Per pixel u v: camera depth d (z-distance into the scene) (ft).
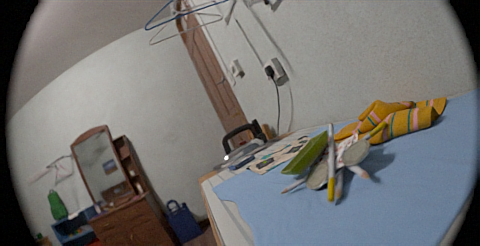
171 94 8.660
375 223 0.485
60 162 7.020
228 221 1.071
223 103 7.115
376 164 0.820
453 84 0.899
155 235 6.606
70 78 7.512
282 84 3.226
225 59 5.013
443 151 0.526
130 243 6.308
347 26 1.643
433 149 0.592
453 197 0.320
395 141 0.903
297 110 3.171
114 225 6.254
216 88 7.086
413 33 1.067
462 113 0.597
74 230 6.696
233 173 2.298
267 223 0.848
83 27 5.920
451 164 0.433
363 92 1.851
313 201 0.837
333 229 0.582
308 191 0.968
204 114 8.897
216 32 4.713
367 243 0.429
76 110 7.505
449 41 0.795
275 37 2.785
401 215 0.437
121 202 6.818
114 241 6.149
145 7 7.330
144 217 6.601
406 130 0.865
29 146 6.480
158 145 8.322
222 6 3.756
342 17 1.637
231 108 6.526
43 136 6.840
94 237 6.962
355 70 1.824
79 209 7.019
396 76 1.408
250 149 3.150
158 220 6.729
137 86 8.340
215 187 1.985
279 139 3.151
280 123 3.907
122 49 8.297
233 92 5.594
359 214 0.576
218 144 8.900
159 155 8.288
